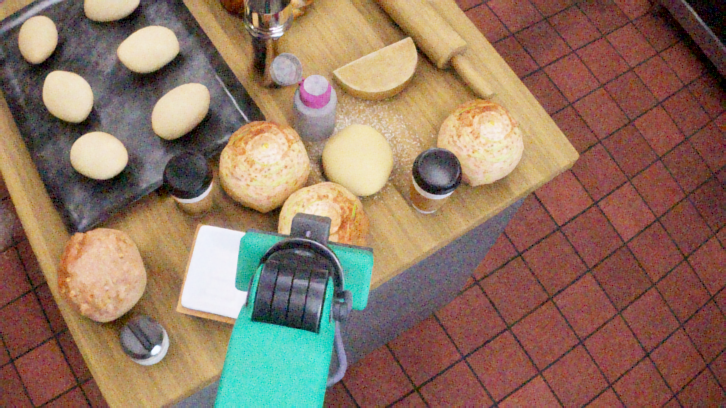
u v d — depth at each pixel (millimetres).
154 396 908
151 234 993
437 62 1106
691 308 1985
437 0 1194
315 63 1123
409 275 1209
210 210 1015
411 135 1088
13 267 1855
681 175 2156
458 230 1037
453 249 1241
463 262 1418
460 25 1177
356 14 1167
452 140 999
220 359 936
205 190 923
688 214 2105
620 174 2134
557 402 1850
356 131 1031
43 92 1025
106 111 1057
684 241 2068
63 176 1010
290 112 1085
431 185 941
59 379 1753
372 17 1167
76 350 1789
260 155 942
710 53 2160
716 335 1958
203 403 1148
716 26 2081
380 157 1016
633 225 2072
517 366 1881
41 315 1813
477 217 1047
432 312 1786
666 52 2346
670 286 2007
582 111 2208
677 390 1885
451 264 1356
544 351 1903
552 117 2188
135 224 997
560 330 1929
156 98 1072
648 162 2162
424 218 1039
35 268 1862
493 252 2000
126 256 884
